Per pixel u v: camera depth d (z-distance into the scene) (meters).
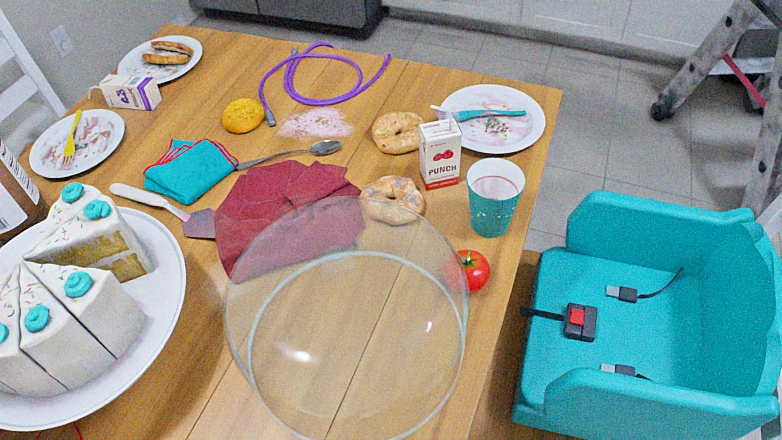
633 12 2.026
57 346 0.475
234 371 0.640
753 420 0.606
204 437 0.588
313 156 0.878
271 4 2.413
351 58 1.056
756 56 1.945
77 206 0.563
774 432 0.644
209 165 0.837
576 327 0.845
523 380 0.813
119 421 0.602
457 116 0.906
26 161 0.915
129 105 0.989
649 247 0.892
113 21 2.200
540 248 1.647
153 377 0.638
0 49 1.191
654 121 2.003
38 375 0.487
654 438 0.721
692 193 1.757
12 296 0.487
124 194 0.823
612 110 2.054
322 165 0.851
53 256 0.537
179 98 1.004
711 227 0.814
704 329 0.835
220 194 0.834
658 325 0.856
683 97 1.863
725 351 0.750
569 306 0.871
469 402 0.601
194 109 0.979
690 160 1.858
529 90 0.963
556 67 2.252
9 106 1.246
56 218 0.552
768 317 0.666
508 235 0.753
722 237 0.822
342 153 0.879
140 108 0.985
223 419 0.601
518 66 2.267
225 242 0.749
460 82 0.987
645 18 2.032
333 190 0.806
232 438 0.586
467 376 0.622
